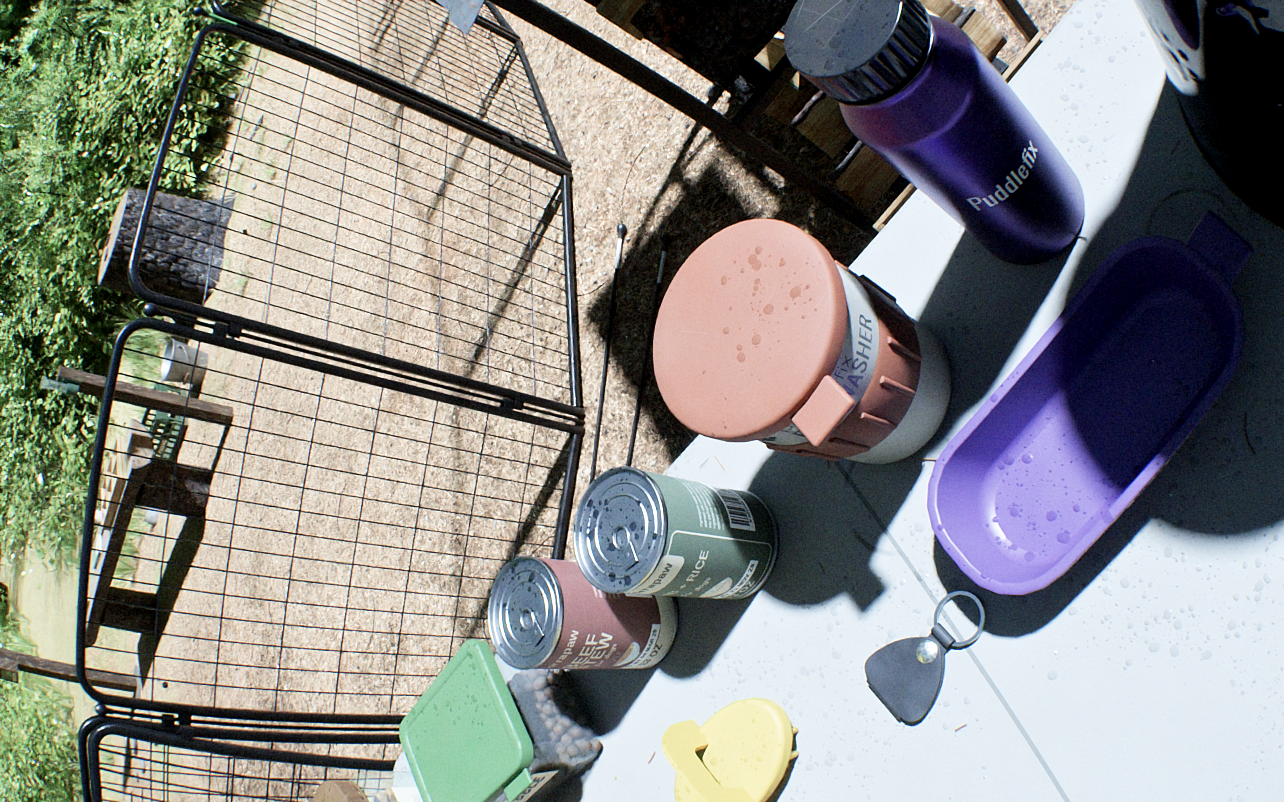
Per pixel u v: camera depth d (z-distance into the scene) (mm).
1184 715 340
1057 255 453
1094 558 403
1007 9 1075
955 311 496
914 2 312
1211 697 331
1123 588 387
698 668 576
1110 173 434
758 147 1090
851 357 398
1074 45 460
